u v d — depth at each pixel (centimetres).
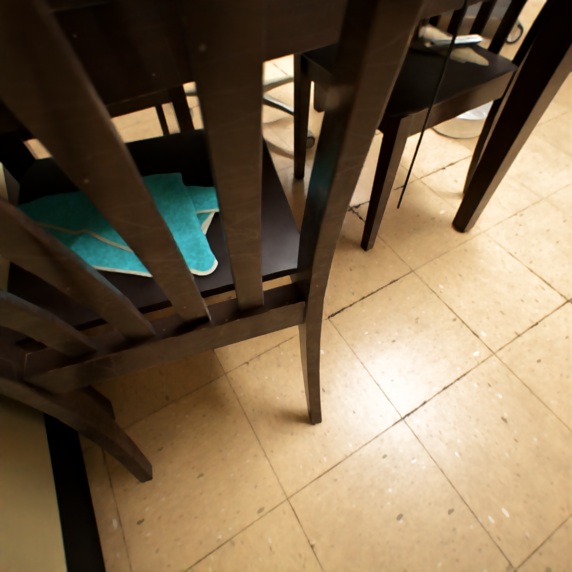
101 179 18.6
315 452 74.2
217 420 78.2
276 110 153.8
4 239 20.7
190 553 64.5
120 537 66.0
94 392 72.5
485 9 84.2
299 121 105.9
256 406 79.9
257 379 83.6
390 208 117.0
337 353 87.3
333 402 80.3
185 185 55.7
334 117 22.5
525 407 79.0
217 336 45.8
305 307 46.7
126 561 64.0
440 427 76.8
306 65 91.5
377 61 17.7
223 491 70.2
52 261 24.5
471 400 80.1
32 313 31.0
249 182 23.4
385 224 112.7
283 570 62.9
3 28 11.0
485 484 70.4
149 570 63.2
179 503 69.0
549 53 67.9
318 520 67.2
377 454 73.8
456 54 82.4
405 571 62.7
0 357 37.4
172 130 145.7
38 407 44.4
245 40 14.1
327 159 25.5
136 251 26.8
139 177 19.7
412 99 71.5
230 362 86.2
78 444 75.1
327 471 72.1
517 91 76.0
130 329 39.4
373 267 102.7
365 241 103.3
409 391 81.5
